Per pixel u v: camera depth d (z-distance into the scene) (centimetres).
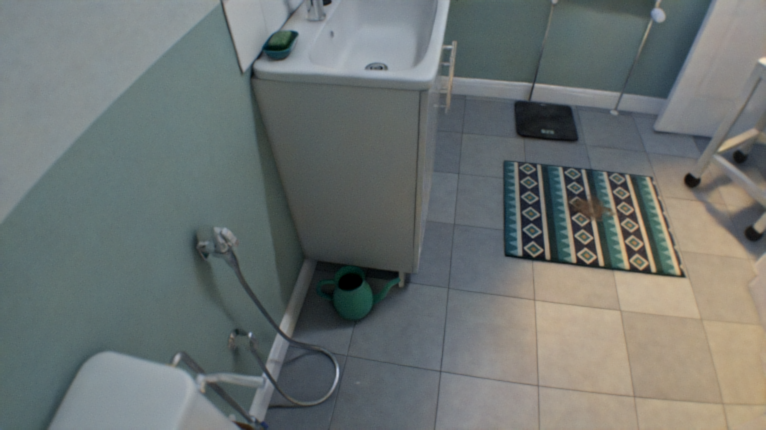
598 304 140.9
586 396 120.2
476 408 119.5
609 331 133.9
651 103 210.5
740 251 153.0
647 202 170.7
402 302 143.8
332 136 100.2
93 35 48.4
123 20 53.0
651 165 187.6
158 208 66.4
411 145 97.9
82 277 51.8
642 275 147.9
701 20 174.5
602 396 119.9
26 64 39.8
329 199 118.3
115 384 49.5
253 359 111.1
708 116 191.6
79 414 46.7
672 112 194.0
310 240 135.8
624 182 179.0
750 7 149.5
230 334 96.0
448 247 159.1
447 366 128.4
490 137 203.4
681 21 177.3
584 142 199.4
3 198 39.4
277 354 125.3
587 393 120.8
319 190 116.2
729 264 149.2
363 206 117.9
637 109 214.9
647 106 212.3
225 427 60.8
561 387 122.5
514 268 152.0
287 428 116.9
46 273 45.9
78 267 50.9
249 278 103.5
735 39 161.3
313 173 111.3
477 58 213.4
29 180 42.5
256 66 90.0
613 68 202.4
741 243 155.6
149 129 61.9
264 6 91.9
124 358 52.1
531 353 130.2
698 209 168.6
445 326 137.4
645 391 119.9
